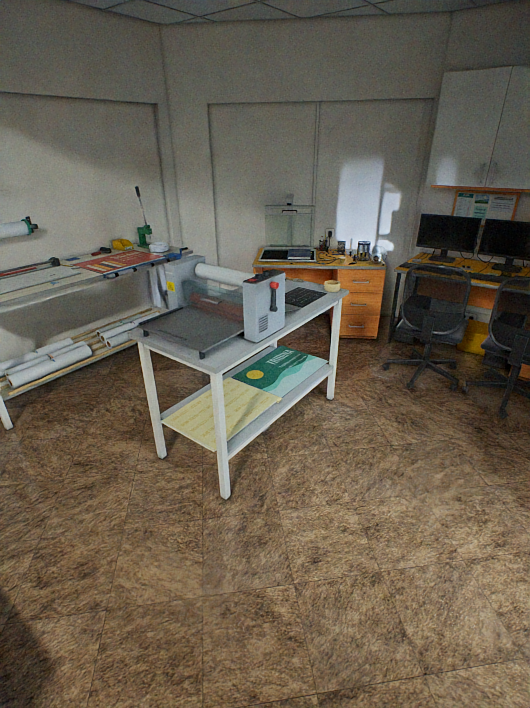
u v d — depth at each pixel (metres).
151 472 2.357
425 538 1.943
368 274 3.580
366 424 2.732
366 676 1.444
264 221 4.093
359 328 3.834
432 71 3.323
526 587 1.724
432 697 1.388
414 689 1.408
